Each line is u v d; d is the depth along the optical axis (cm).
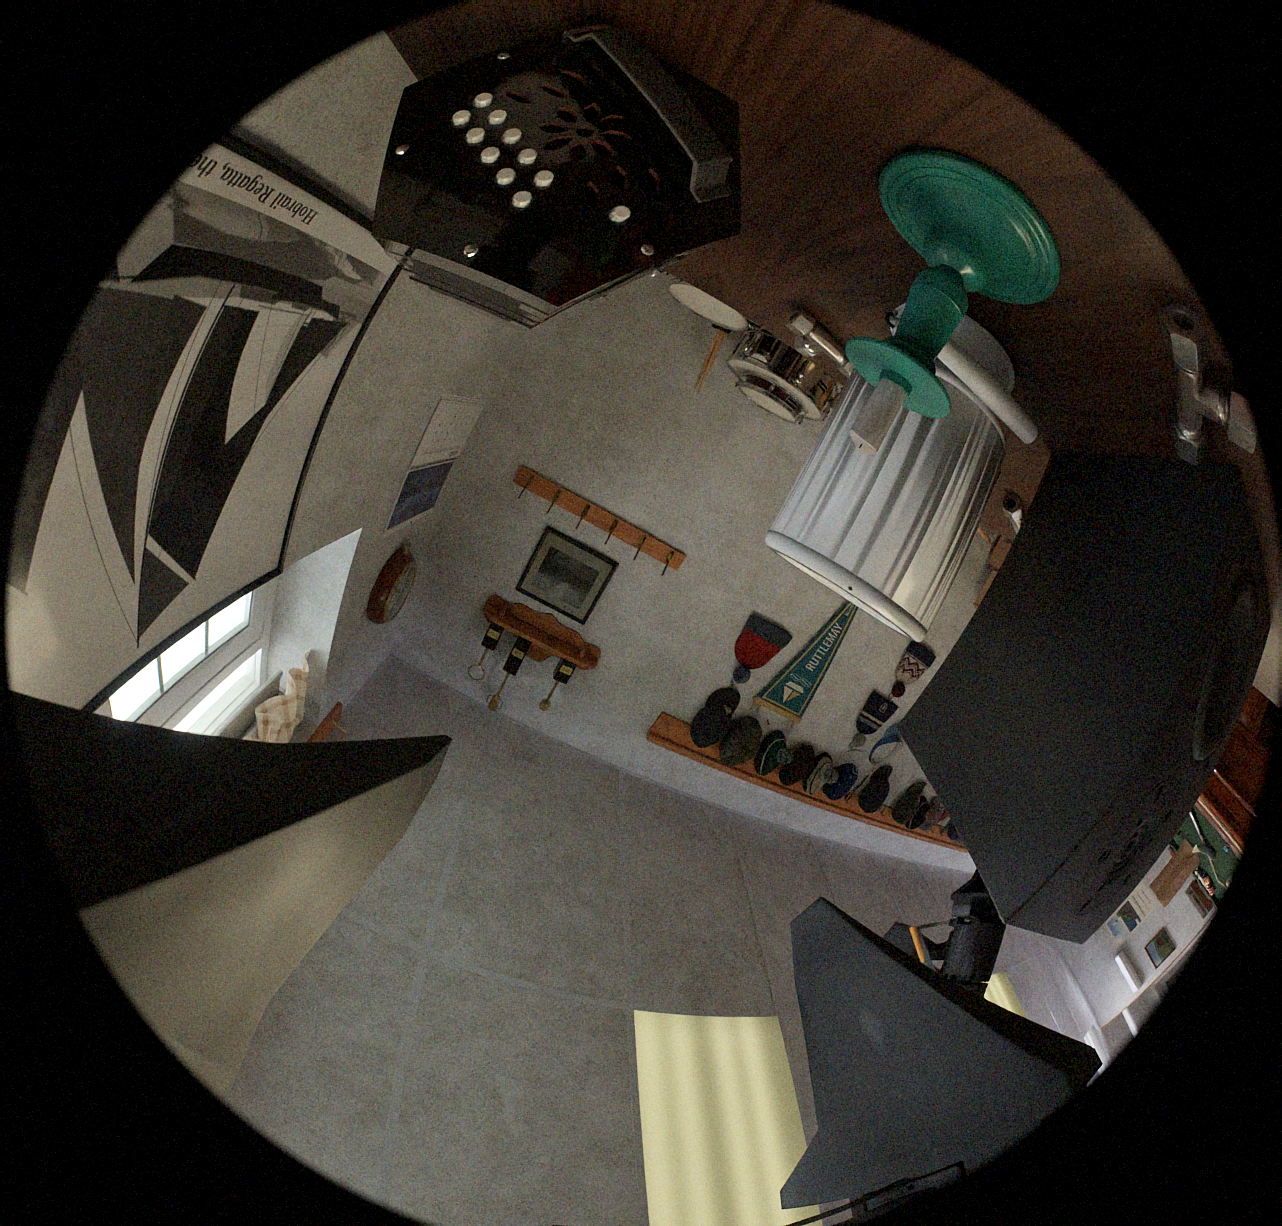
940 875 267.5
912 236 15.0
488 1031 75.3
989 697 23.8
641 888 152.6
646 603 185.3
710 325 146.6
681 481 168.6
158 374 17.4
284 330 33.9
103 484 15.6
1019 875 13.8
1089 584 17.7
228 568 46.8
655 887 156.2
